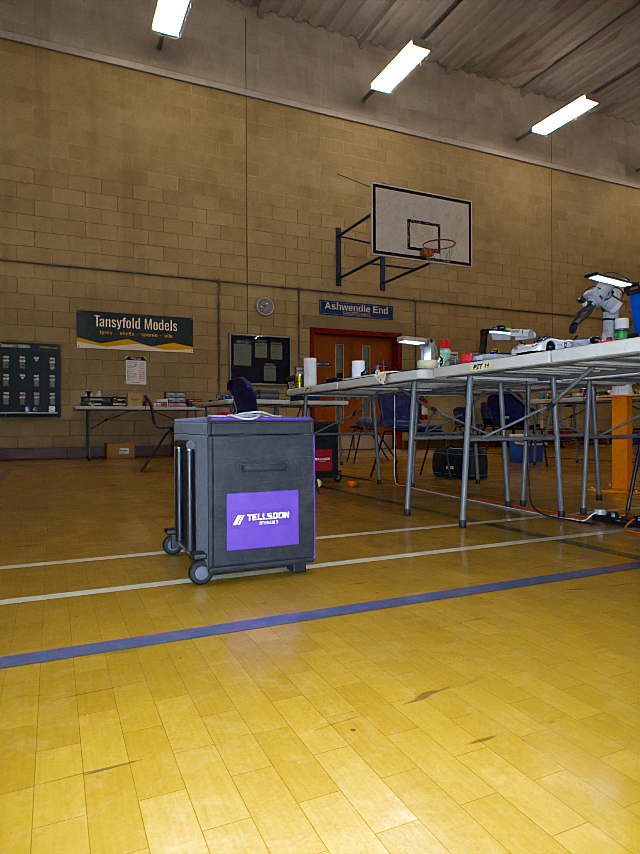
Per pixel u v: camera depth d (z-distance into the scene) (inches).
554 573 73.17
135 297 354.74
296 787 30.34
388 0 380.26
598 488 142.19
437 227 351.84
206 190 372.99
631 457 162.61
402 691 41.15
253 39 386.23
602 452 370.00
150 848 26.02
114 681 43.02
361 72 419.88
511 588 66.64
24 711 38.58
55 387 335.33
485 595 63.99
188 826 27.43
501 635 51.90
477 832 26.92
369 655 47.58
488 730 35.86
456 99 454.74
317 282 405.13
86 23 343.60
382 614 57.81
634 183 536.65
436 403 446.31
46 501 145.78
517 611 58.49
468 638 51.22
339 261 411.67
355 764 32.35
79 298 341.71
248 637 51.77
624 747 33.89
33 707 39.12
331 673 44.19
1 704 39.57
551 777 31.06
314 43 404.56
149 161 358.36
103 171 347.33
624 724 36.47
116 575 73.44
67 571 75.60
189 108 368.60
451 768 31.93
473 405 182.18
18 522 114.26
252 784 30.61
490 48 430.83
